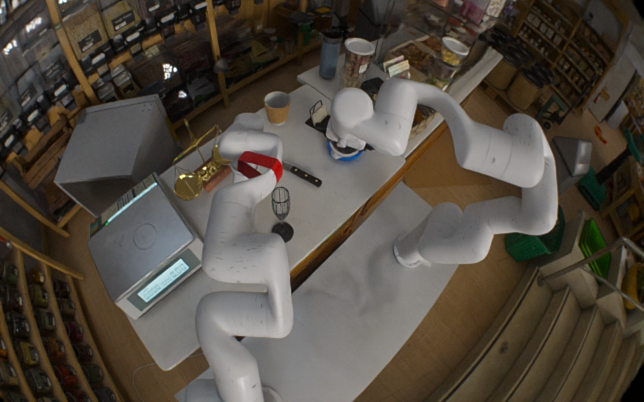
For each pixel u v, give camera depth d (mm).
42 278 935
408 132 444
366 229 955
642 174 1400
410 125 445
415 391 1266
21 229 1121
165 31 1187
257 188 498
